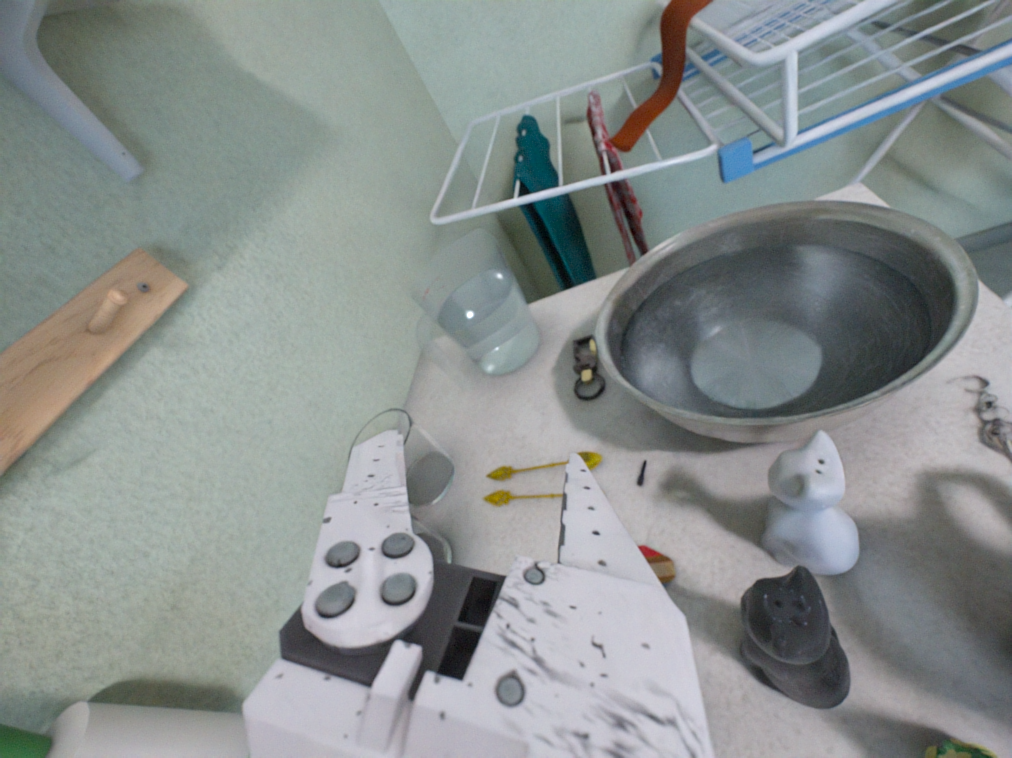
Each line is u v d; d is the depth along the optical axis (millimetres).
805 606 165
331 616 62
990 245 1152
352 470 118
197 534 321
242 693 320
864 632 224
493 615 66
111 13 366
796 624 163
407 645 62
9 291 263
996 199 1070
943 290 237
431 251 794
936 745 190
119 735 219
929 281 250
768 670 213
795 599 167
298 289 475
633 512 328
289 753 53
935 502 243
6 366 242
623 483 348
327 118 609
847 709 210
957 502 239
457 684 56
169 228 363
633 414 386
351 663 62
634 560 87
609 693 55
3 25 264
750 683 234
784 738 215
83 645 251
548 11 868
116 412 296
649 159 1072
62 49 325
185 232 374
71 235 299
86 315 282
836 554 227
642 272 370
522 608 68
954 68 430
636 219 701
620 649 61
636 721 52
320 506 426
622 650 61
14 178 279
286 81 550
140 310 312
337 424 474
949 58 868
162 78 393
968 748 176
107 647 260
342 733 54
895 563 235
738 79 927
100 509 274
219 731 261
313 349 472
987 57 417
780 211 325
